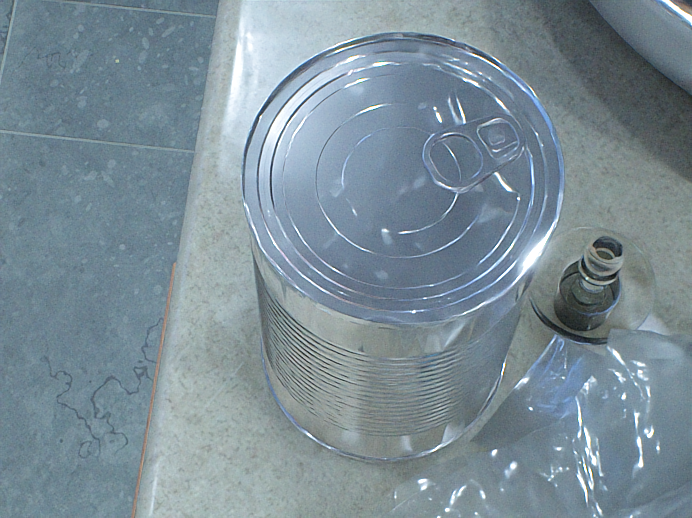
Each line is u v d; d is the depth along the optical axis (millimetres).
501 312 330
